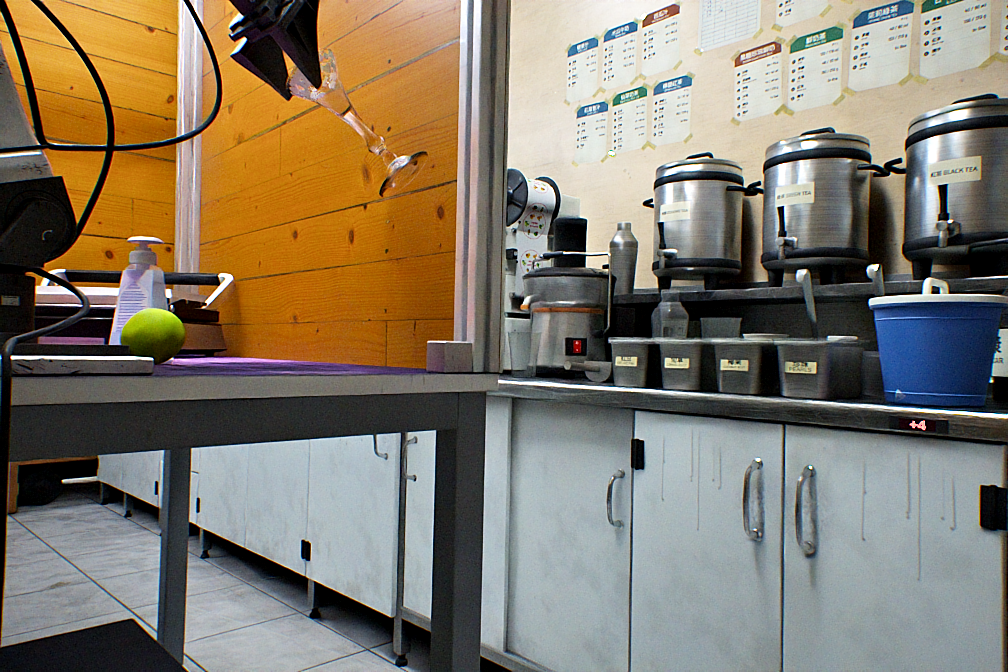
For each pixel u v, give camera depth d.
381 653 2.238
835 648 1.234
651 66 2.502
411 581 2.113
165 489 1.597
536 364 1.992
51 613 2.538
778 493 1.308
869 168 1.786
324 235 1.204
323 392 0.722
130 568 3.035
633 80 2.554
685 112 2.401
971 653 1.097
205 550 3.188
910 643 1.154
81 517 3.893
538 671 1.741
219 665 2.142
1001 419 1.064
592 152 2.679
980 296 1.134
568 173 2.762
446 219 0.958
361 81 1.126
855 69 2.022
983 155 1.568
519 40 2.968
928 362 1.167
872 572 1.194
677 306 2.315
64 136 1.495
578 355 1.940
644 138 2.515
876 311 1.246
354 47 1.143
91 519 3.852
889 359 1.220
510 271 2.148
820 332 2.049
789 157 1.852
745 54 2.255
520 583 1.825
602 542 1.643
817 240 1.813
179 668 1.155
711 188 2.058
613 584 1.619
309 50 0.882
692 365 1.453
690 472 1.435
